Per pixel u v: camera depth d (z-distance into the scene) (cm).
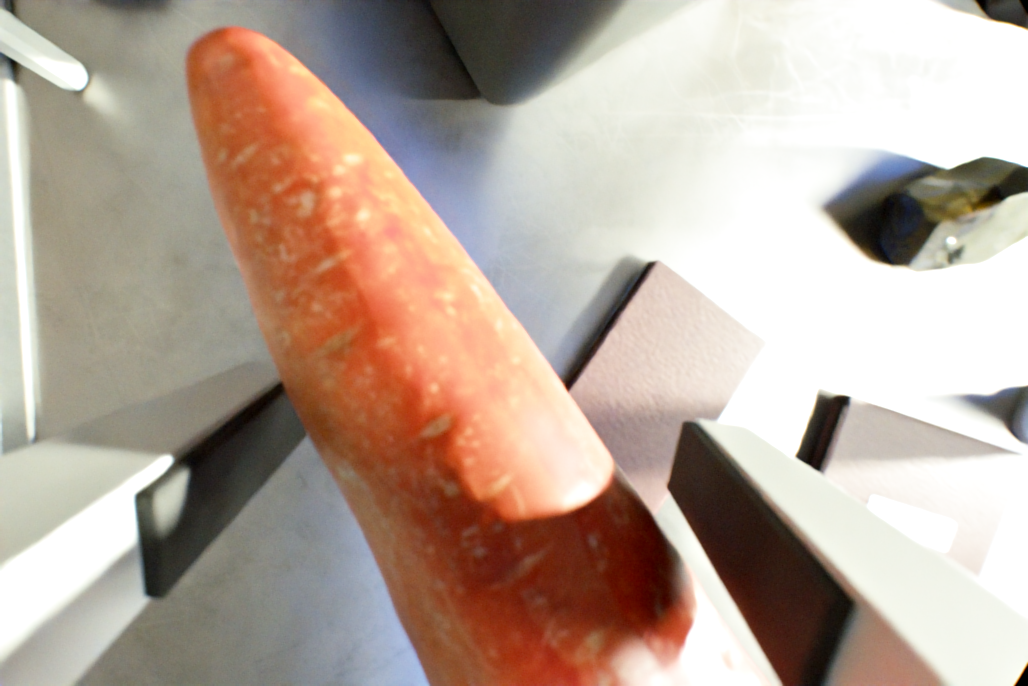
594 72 18.6
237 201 5.0
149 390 17.9
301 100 5.1
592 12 6.1
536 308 19.2
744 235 19.8
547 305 19.2
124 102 17.0
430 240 5.1
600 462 5.1
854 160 20.0
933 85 20.1
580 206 19.0
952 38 20.0
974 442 20.7
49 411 17.7
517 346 5.1
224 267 17.8
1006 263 21.1
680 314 18.8
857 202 20.2
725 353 19.1
